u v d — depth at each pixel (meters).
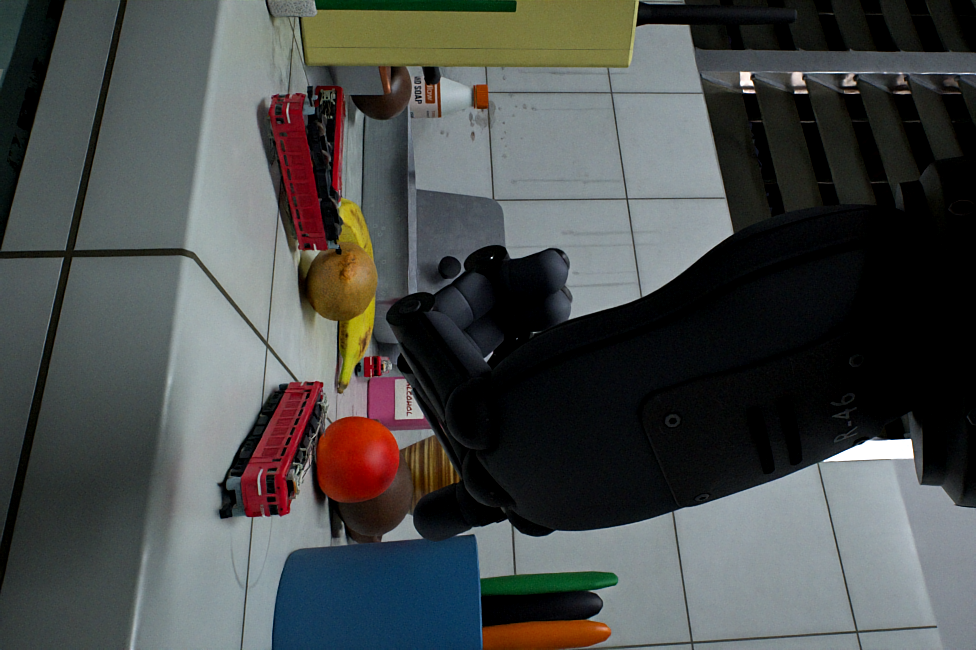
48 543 0.187
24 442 0.197
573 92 1.040
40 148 0.236
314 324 0.431
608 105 1.035
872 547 0.805
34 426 0.199
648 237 0.949
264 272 0.315
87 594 0.183
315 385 0.322
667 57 1.080
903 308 0.103
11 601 0.181
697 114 1.040
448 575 0.330
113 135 0.240
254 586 0.288
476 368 0.128
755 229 0.113
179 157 0.238
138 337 0.212
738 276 0.107
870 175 2.370
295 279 0.380
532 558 0.775
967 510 0.833
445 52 0.421
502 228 0.938
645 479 0.120
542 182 0.973
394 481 0.463
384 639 0.314
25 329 0.210
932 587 0.795
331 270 0.379
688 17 0.429
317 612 0.317
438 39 0.417
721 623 0.761
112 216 0.227
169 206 0.230
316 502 0.424
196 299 0.229
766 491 0.822
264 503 0.249
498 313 0.169
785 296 0.104
